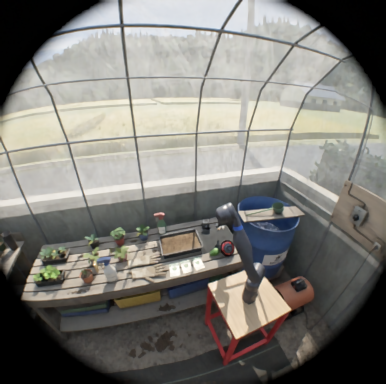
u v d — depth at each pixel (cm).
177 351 139.1
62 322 135.4
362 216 112.9
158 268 132.3
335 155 167.6
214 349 140.4
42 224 157.4
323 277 165.2
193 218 196.4
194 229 165.4
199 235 165.7
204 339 148.2
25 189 388.3
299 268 197.8
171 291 156.7
